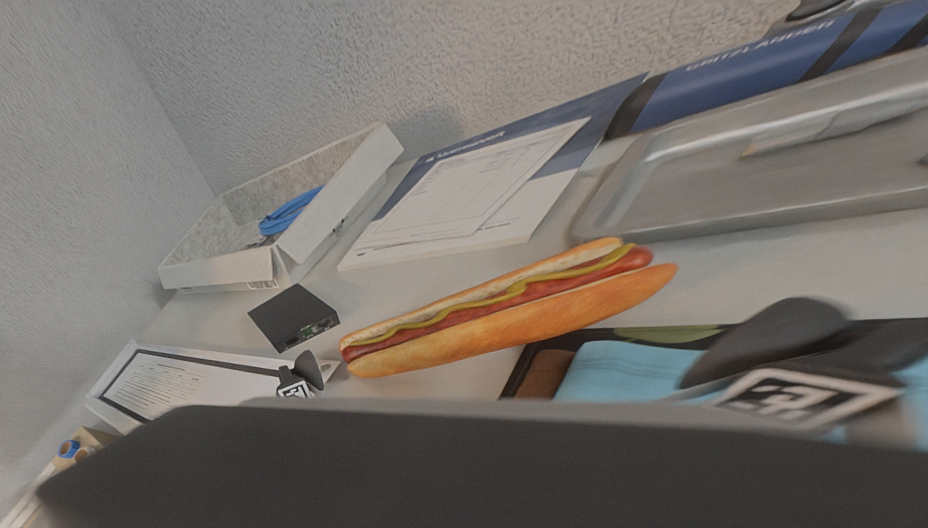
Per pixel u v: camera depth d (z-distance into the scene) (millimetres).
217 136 448
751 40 191
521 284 158
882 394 61
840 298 124
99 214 465
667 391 128
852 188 134
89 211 455
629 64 237
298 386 165
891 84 137
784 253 139
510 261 213
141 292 573
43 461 635
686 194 168
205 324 433
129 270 538
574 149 217
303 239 299
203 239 502
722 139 169
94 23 361
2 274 431
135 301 575
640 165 186
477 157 266
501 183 238
